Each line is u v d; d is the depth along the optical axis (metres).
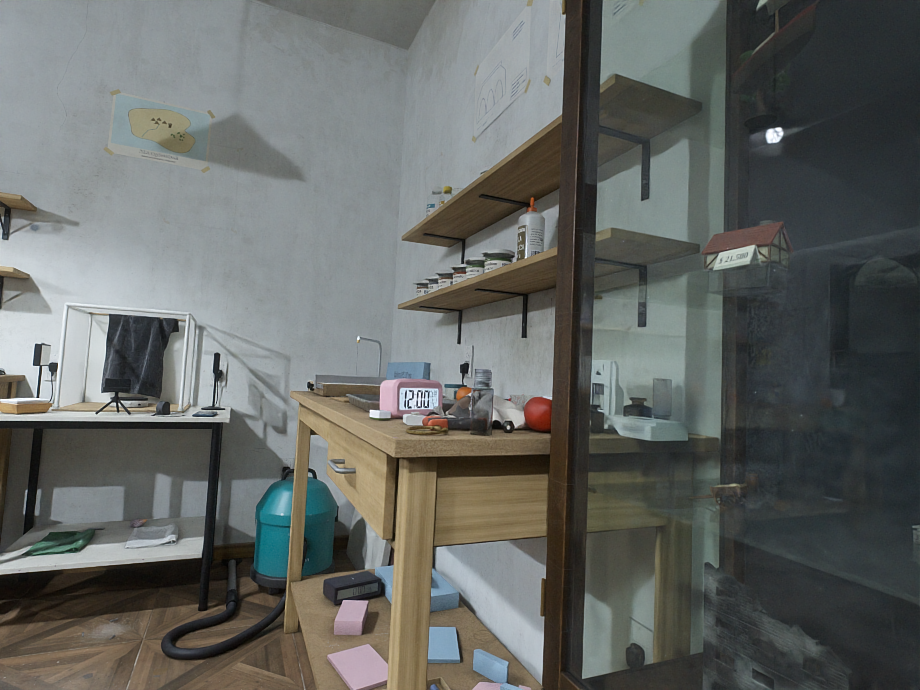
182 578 2.302
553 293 1.459
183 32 2.584
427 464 0.743
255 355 2.652
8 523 2.234
